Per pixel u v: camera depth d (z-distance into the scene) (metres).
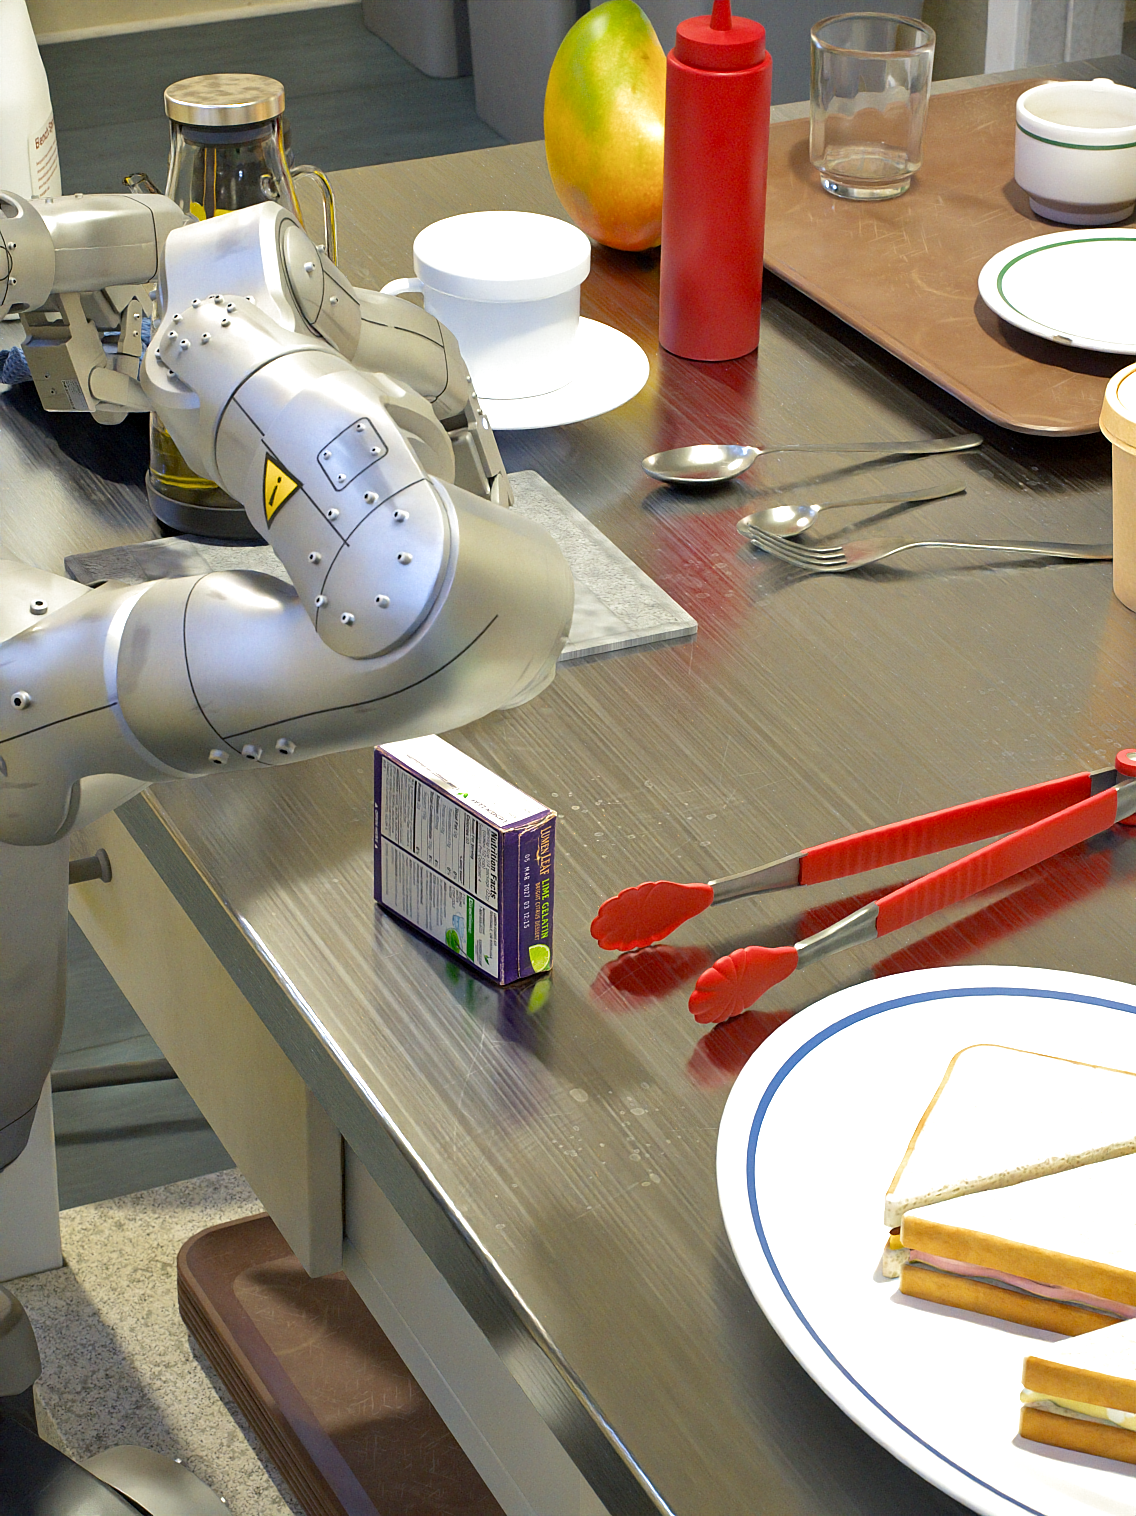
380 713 1.218
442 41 5.085
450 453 1.273
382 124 4.964
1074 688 1.768
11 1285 2.453
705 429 2.007
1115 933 1.585
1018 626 1.820
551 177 2.215
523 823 1.515
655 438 1.997
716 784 1.687
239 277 1.327
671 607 1.823
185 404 1.299
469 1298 1.410
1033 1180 1.365
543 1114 1.467
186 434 1.312
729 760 1.706
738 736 1.725
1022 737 1.727
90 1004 3.174
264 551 1.869
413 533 1.200
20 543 1.882
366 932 1.578
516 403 1.974
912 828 1.614
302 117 4.983
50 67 5.135
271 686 1.240
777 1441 1.303
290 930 1.579
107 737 1.292
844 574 1.865
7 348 2.086
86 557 1.861
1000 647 1.802
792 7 4.359
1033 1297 1.341
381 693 1.211
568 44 2.209
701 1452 1.297
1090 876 1.624
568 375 1.990
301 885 1.609
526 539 1.225
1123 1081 1.420
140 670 1.272
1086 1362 1.277
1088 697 1.760
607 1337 1.350
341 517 1.219
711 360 2.082
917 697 1.758
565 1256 1.390
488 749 1.711
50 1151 2.429
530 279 1.940
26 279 1.667
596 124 2.172
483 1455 1.596
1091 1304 1.336
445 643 1.199
